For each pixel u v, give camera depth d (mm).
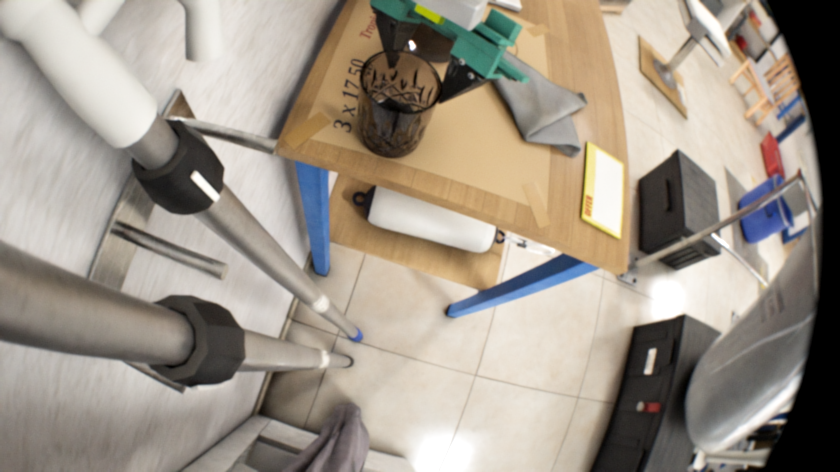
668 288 1158
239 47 297
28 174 132
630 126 1378
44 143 137
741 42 1622
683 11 1004
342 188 975
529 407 1072
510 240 893
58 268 86
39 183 141
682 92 1459
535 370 1107
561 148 440
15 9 73
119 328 103
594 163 431
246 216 274
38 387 161
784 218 749
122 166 207
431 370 1124
